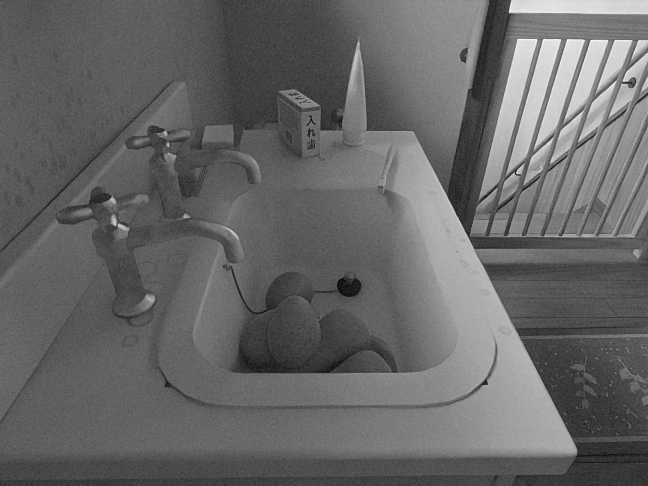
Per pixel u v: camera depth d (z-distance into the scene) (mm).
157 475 325
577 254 1855
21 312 352
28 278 360
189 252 516
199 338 414
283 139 798
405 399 349
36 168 414
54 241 396
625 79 1965
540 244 1790
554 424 337
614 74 1925
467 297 451
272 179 667
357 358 465
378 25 1280
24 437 323
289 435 327
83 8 498
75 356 386
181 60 864
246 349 506
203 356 407
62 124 457
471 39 1247
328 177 684
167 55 782
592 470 1093
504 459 321
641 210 1857
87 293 454
